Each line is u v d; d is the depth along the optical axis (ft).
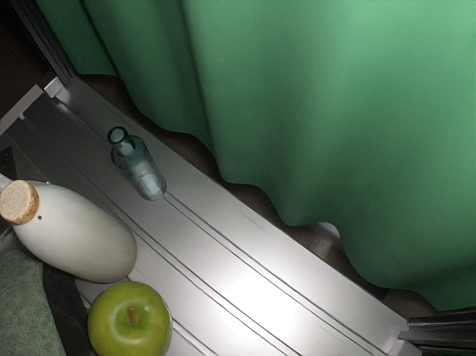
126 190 1.478
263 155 1.164
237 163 1.289
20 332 0.967
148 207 1.443
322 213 1.270
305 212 1.227
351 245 1.236
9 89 4.721
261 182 1.385
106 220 1.106
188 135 4.212
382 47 0.498
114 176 1.507
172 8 0.806
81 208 0.956
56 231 0.856
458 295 1.008
